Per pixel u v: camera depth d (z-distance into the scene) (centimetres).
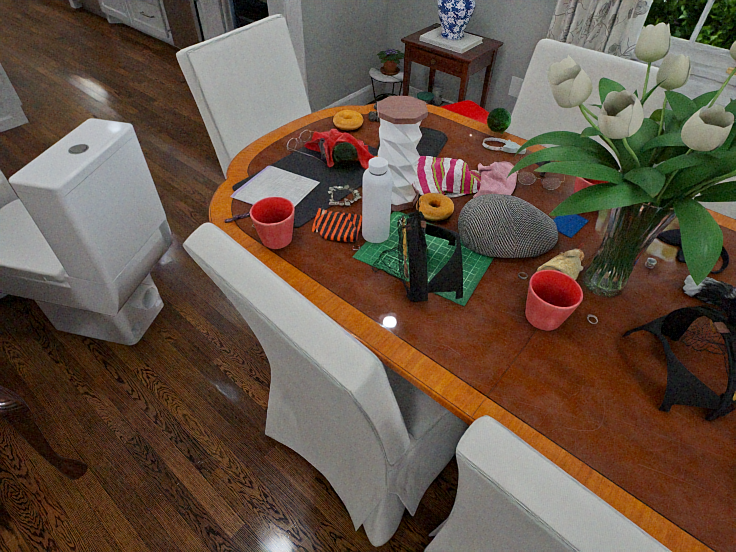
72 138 140.8
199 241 88.4
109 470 154.0
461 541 109.9
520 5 251.5
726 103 213.7
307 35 265.1
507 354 97.2
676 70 89.4
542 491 57.4
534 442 84.1
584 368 95.1
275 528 142.6
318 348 72.1
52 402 170.7
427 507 147.3
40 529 141.5
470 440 62.2
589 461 81.8
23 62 379.5
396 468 111.8
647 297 108.8
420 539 141.0
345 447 122.7
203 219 244.3
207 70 156.5
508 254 114.7
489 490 61.8
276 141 154.8
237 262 84.0
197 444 160.5
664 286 111.3
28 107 326.7
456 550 114.2
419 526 143.5
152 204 164.1
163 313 200.3
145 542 139.4
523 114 174.3
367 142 155.2
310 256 116.8
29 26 436.4
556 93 81.6
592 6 215.7
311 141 147.4
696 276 74.8
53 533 140.8
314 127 161.6
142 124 312.3
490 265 115.5
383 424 86.2
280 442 158.3
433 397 91.6
